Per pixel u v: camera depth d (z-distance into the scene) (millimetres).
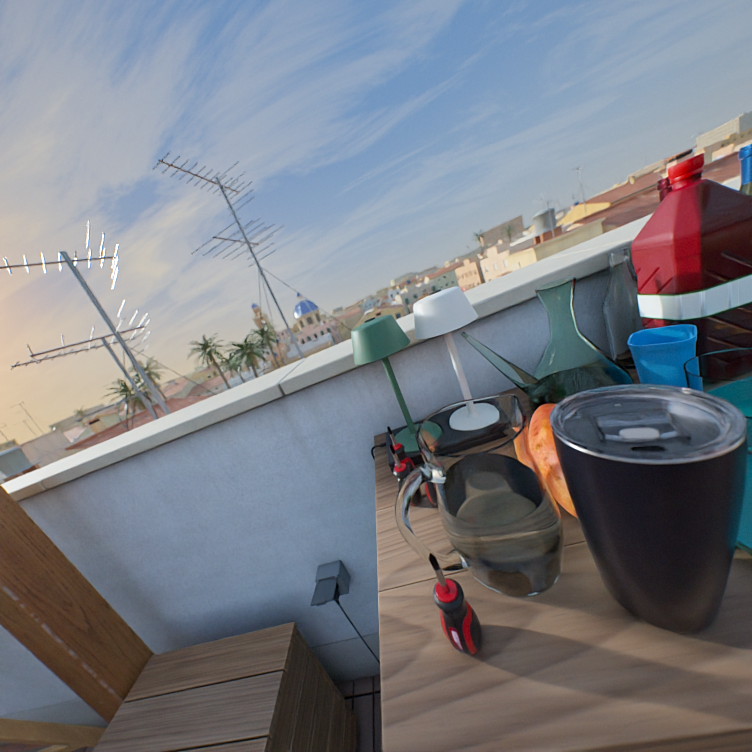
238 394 708
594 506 180
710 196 335
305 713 640
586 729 172
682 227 344
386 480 483
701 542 152
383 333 439
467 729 191
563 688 191
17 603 613
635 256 411
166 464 723
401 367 610
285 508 746
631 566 181
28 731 753
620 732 167
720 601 177
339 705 768
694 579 164
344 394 636
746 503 244
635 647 195
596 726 172
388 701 220
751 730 152
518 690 198
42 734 769
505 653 219
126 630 773
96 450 842
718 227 329
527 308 558
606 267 504
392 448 385
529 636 222
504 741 180
